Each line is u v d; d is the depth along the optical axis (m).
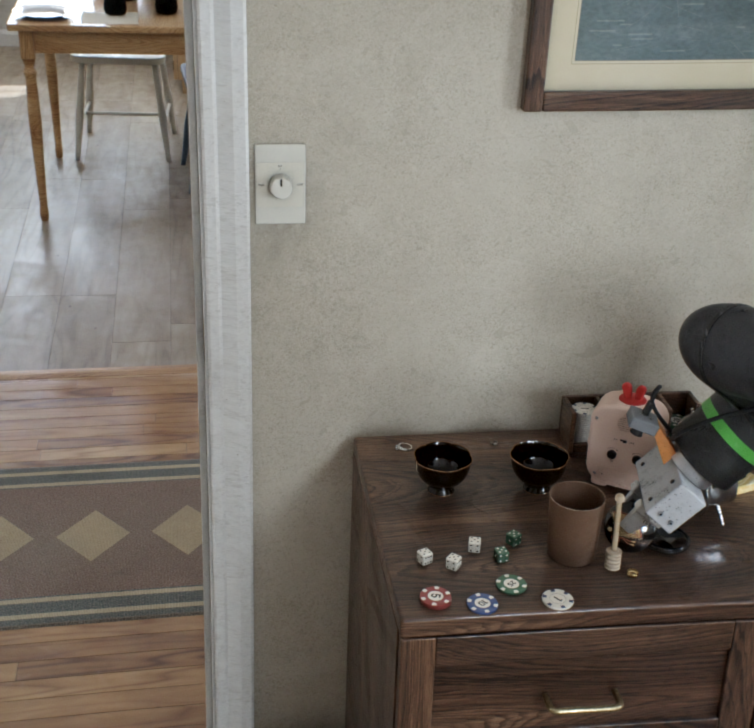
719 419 1.533
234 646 2.085
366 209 1.796
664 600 1.602
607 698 1.656
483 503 1.783
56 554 2.994
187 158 5.702
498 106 1.758
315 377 1.903
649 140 1.813
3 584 2.889
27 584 2.891
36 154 4.813
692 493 1.590
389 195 1.792
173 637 2.742
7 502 3.183
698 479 1.616
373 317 1.872
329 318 1.863
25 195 5.187
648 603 1.595
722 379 1.471
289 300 1.841
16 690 2.590
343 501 2.007
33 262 4.567
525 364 1.945
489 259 1.858
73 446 3.437
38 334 4.044
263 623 2.089
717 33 1.749
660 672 1.649
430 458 1.824
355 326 1.875
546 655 1.601
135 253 4.678
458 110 1.752
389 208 1.800
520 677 1.620
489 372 1.942
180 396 3.706
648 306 1.931
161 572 2.940
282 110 1.716
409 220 1.813
